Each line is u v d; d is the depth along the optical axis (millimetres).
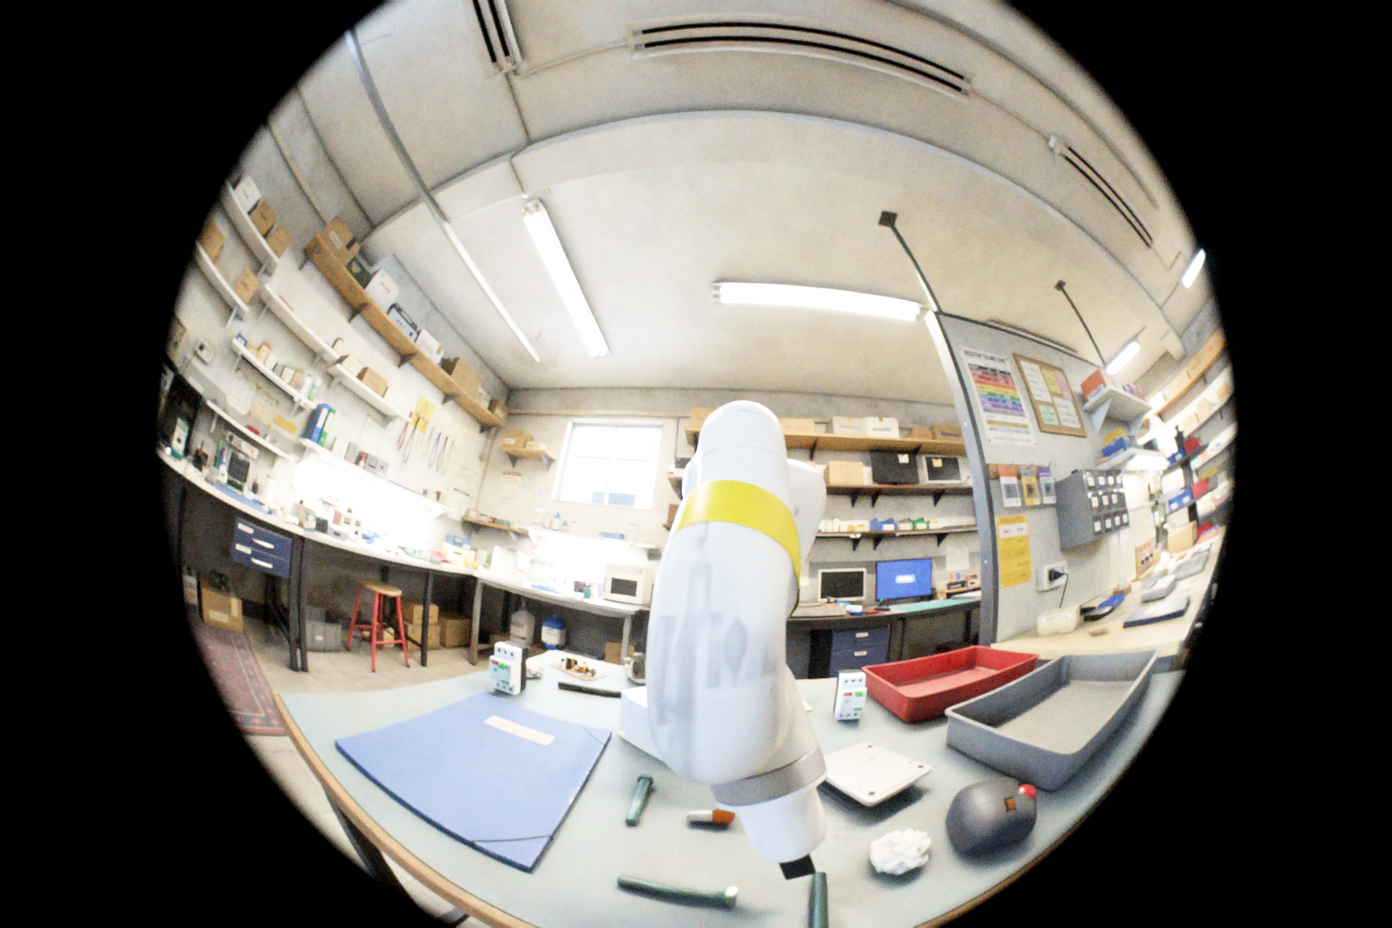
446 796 104
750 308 2192
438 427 2390
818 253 1676
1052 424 763
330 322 1118
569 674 594
